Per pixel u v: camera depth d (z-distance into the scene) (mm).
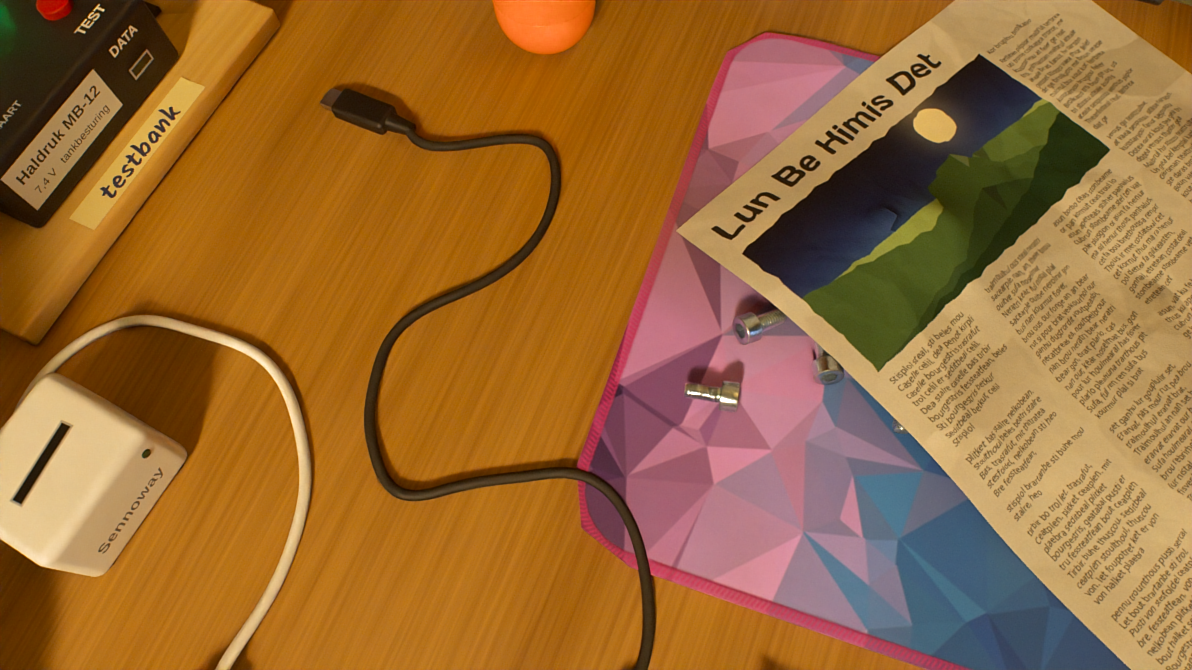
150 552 261
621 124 320
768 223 291
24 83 276
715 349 282
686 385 269
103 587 257
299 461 268
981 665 242
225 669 237
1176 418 269
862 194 290
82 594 257
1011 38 333
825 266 279
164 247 303
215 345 288
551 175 309
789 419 272
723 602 253
